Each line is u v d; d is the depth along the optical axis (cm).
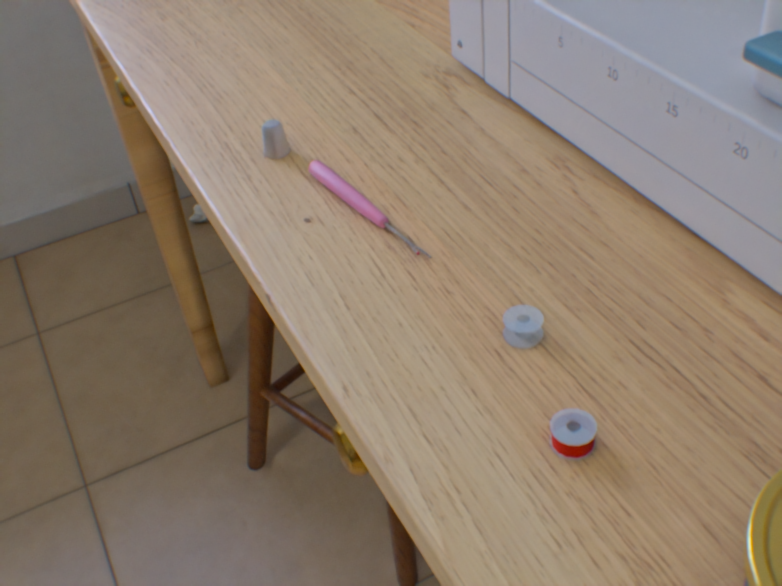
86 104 174.7
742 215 45.6
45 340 163.4
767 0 41.4
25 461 141.8
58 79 169.6
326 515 129.2
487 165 57.8
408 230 53.3
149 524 130.7
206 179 59.4
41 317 168.5
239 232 54.6
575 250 50.5
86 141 178.8
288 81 69.1
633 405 41.6
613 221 52.2
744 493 37.4
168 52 74.9
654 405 41.4
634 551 35.8
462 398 42.8
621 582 34.8
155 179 124.0
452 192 55.9
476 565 35.9
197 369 154.3
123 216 190.7
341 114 64.5
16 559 128.0
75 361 158.5
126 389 152.1
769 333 44.3
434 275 49.9
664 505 37.3
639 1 53.9
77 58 169.1
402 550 115.9
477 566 35.9
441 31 73.5
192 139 63.6
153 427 145.0
